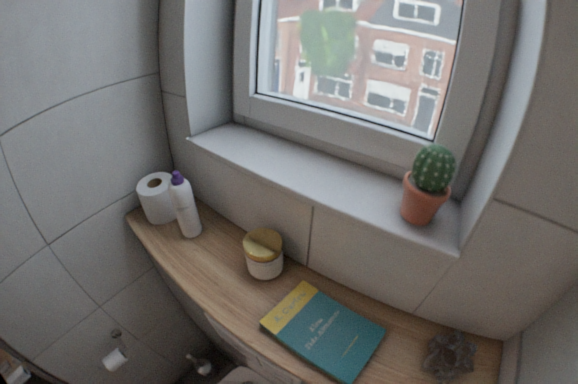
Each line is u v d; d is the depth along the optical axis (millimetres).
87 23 270
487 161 298
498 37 263
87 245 405
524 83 196
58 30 210
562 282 205
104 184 442
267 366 358
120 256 514
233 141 517
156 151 574
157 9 414
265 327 338
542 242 216
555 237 203
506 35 254
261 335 337
